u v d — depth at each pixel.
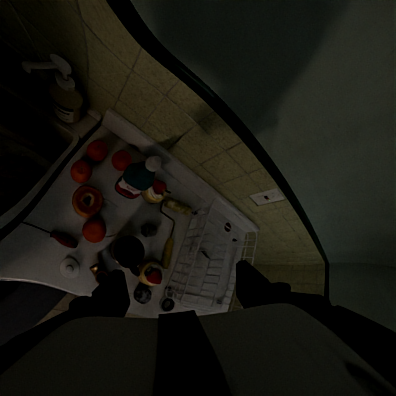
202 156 0.498
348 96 0.225
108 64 0.290
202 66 0.268
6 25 0.303
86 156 0.415
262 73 0.245
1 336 0.689
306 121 0.294
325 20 0.180
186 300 0.535
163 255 0.503
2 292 0.701
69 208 0.364
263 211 0.657
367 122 0.247
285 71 0.227
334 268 0.897
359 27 0.181
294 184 0.477
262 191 0.552
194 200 0.653
